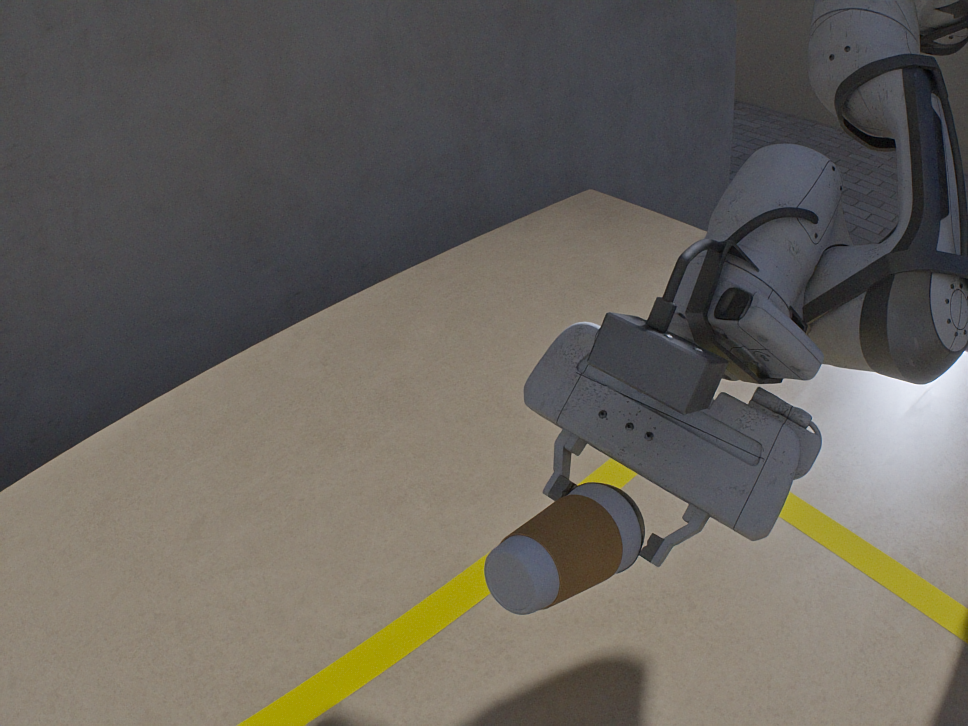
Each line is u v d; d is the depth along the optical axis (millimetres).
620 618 485
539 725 419
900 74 364
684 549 531
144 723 419
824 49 428
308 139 1019
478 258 980
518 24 1183
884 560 484
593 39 1335
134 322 946
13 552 567
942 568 463
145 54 753
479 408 704
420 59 1083
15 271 756
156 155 847
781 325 331
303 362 806
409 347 808
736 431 378
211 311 1044
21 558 561
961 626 412
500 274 934
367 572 543
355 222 1168
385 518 592
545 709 429
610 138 1534
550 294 877
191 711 432
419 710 435
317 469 650
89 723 412
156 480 653
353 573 543
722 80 1746
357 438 683
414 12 1022
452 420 693
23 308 790
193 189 919
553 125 1386
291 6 870
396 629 495
